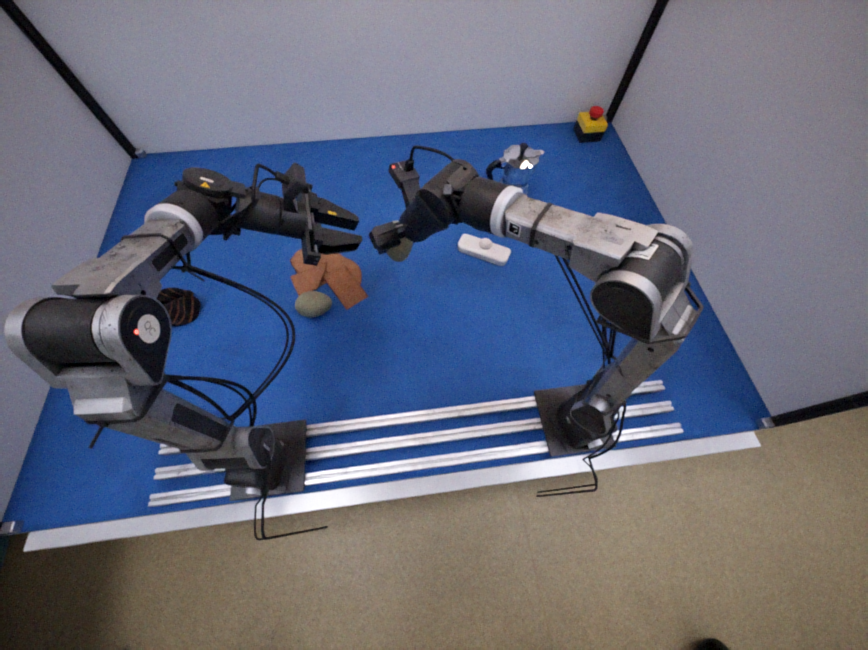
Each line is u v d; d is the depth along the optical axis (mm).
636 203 981
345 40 863
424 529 1288
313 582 1215
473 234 926
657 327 348
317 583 1214
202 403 722
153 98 921
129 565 1230
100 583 1207
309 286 837
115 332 289
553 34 909
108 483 655
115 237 908
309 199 572
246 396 730
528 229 386
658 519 1311
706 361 775
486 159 1052
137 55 836
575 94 1056
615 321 365
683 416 721
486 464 677
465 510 1317
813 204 609
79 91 869
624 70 1012
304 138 1069
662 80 908
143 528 626
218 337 788
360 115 1029
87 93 885
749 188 716
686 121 849
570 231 361
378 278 862
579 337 797
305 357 769
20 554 1241
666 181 932
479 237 921
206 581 1213
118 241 903
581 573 1234
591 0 856
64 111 838
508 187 401
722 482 1369
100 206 909
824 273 604
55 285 306
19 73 744
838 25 549
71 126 852
